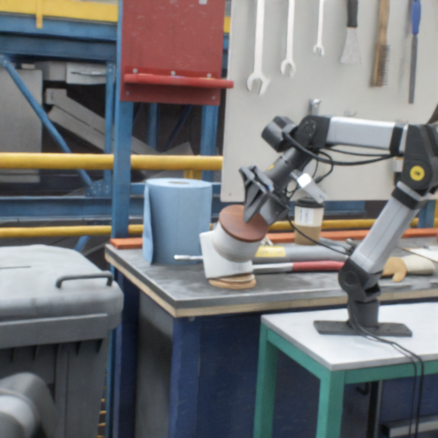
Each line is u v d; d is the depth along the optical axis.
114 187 2.021
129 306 2.001
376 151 2.320
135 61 1.960
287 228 2.349
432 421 1.947
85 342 1.516
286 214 1.590
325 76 2.195
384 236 1.441
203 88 2.054
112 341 2.077
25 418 0.535
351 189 2.305
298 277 1.758
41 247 1.780
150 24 1.959
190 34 2.011
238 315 1.655
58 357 1.494
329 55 2.188
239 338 1.678
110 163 2.075
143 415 2.001
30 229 2.011
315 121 1.496
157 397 1.891
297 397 1.775
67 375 1.516
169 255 1.815
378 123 1.429
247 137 2.122
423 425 1.932
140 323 2.012
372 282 1.495
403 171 1.382
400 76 2.308
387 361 1.368
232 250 1.520
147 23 1.955
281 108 2.152
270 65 2.113
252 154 2.139
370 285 1.500
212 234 1.635
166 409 1.829
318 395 1.800
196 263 1.830
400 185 1.401
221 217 1.523
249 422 1.729
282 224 2.339
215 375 1.668
